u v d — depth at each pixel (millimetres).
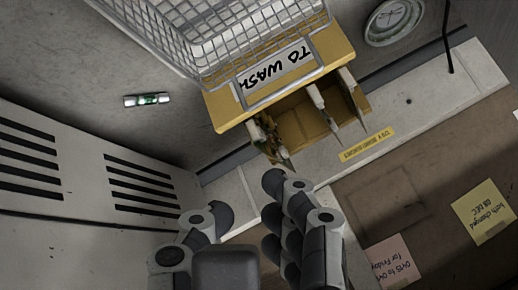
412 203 643
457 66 662
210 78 409
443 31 585
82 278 251
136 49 319
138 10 279
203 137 529
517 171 630
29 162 249
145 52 329
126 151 406
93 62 301
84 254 267
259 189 652
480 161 645
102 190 330
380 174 666
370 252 628
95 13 260
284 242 252
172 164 549
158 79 372
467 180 640
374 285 601
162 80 377
